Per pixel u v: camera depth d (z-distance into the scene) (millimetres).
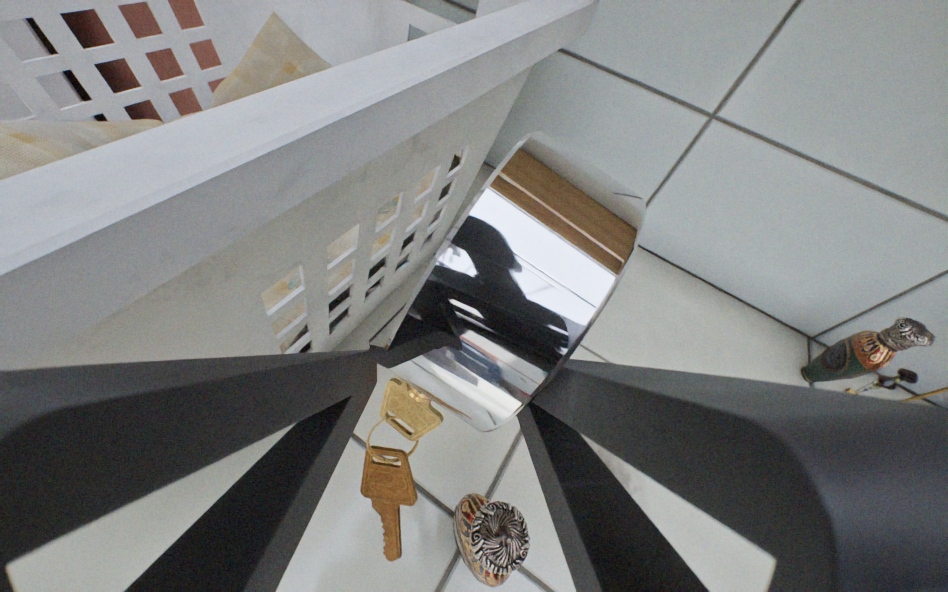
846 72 247
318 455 65
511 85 217
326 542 207
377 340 75
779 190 310
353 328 282
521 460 254
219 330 128
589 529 55
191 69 296
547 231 61
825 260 325
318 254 153
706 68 285
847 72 247
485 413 71
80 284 56
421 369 71
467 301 61
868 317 336
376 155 102
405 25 324
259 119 76
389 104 95
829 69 250
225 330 131
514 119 401
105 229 55
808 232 319
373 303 283
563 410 61
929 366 335
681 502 256
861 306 333
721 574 234
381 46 346
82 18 816
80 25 844
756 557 244
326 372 66
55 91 766
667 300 375
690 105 308
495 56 130
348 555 206
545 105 372
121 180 59
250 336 150
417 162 176
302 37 347
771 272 357
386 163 150
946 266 283
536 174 65
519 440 263
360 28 345
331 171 90
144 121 281
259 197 76
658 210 378
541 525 232
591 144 372
